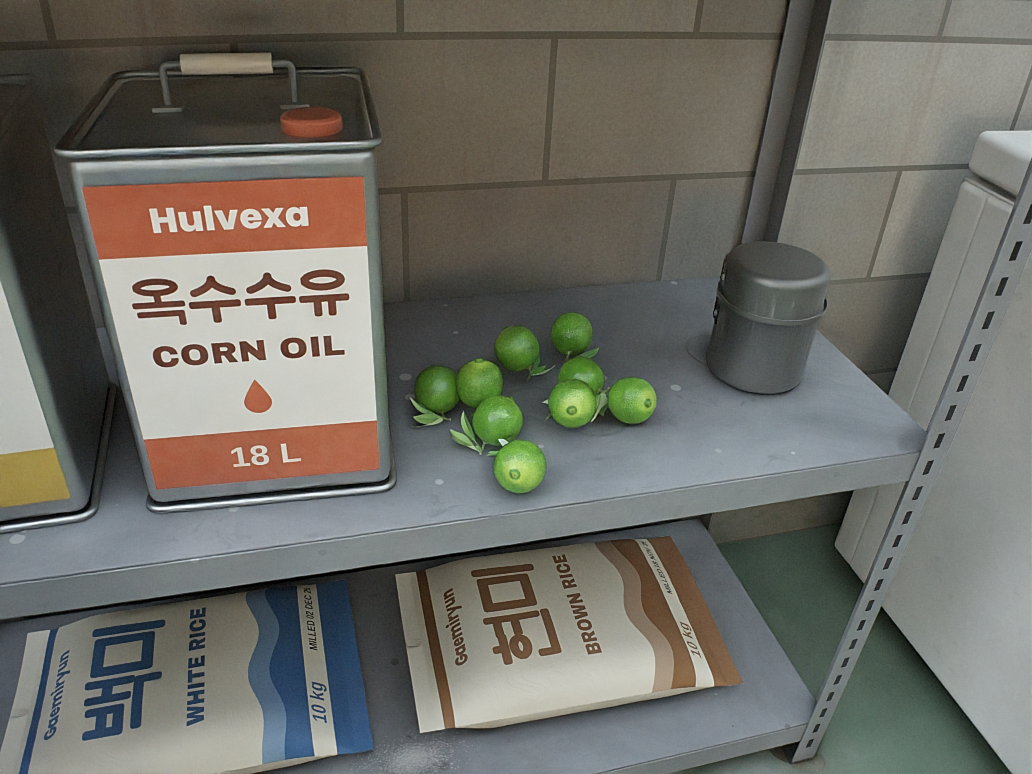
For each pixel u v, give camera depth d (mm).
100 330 1104
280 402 780
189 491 818
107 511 820
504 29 1050
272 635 1229
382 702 1266
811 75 1145
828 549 1737
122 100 747
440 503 855
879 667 1489
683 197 1253
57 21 916
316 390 781
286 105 738
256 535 804
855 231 1372
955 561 1341
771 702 1296
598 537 1587
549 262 1257
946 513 1351
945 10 1189
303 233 692
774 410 1022
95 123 693
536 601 1310
